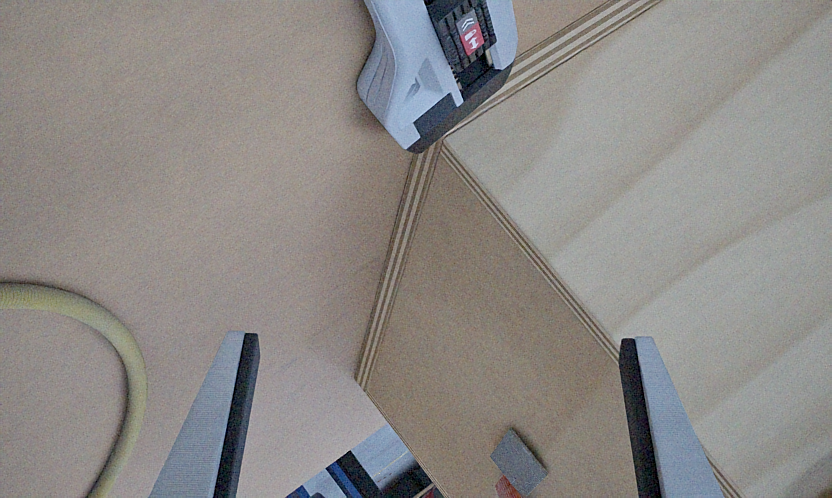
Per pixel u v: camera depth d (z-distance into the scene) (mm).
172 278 318
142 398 362
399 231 407
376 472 6818
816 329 330
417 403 497
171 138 255
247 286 361
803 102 361
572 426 376
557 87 352
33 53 200
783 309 331
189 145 263
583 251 330
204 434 161
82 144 234
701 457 158
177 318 344
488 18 269
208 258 323
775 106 359
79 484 410
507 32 295
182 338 360
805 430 317
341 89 292
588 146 345
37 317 283
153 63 227
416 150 320
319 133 305
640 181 342
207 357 391
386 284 448
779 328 329
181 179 274
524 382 388
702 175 346
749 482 309
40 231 251
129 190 262
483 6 262
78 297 281
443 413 475
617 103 352
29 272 262
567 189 338
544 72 354
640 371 173
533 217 333
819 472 313
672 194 342
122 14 208
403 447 6726
